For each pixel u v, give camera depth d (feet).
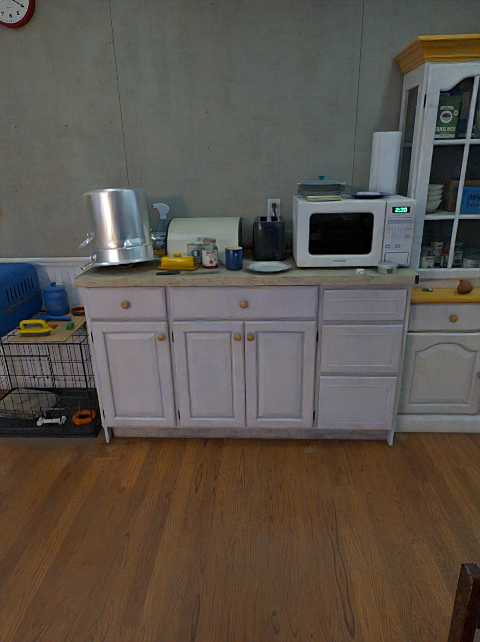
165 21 6.937
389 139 6.434
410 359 7.167
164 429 7.568
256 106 7.296
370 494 6.228
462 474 6.576
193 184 7.780
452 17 6.733
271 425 7.103
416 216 6.726
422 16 6.747
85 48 7.122
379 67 7.013
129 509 6.060
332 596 4.790
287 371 6.757
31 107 7.471
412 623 4.494
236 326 6.533
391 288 6.289
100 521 5.868
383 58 6.967
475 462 6.826
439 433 7.559
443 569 5.073
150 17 6.928
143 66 7.172
